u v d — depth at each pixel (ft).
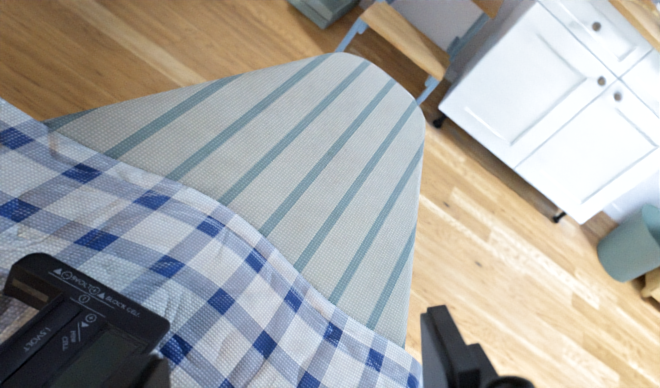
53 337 0.628
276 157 1.091
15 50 3.536
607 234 7.841
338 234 1.086
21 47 3.574
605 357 6.062
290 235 1.008
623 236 6.997
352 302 1.017
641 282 7.704
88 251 0.763
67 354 0.618
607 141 6.002
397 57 6.702
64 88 3.614
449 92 6.062
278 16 5.580
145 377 0.351
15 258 0.701
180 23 4.627
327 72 1.357
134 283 0.779
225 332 0.826
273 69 1.236
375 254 1.123
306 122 1.206
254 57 5.000
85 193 0.802
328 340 0.934
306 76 1.294
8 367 0.578
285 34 5.491
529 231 6.479
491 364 0.404
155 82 4.121
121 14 4.266
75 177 0.805
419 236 5.131
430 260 5.047
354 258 1.079
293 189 1.074
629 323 6.836
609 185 6.322
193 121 1.006
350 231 1.112
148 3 4.514
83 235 0.770
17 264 0.635
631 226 6.947
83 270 0.745
